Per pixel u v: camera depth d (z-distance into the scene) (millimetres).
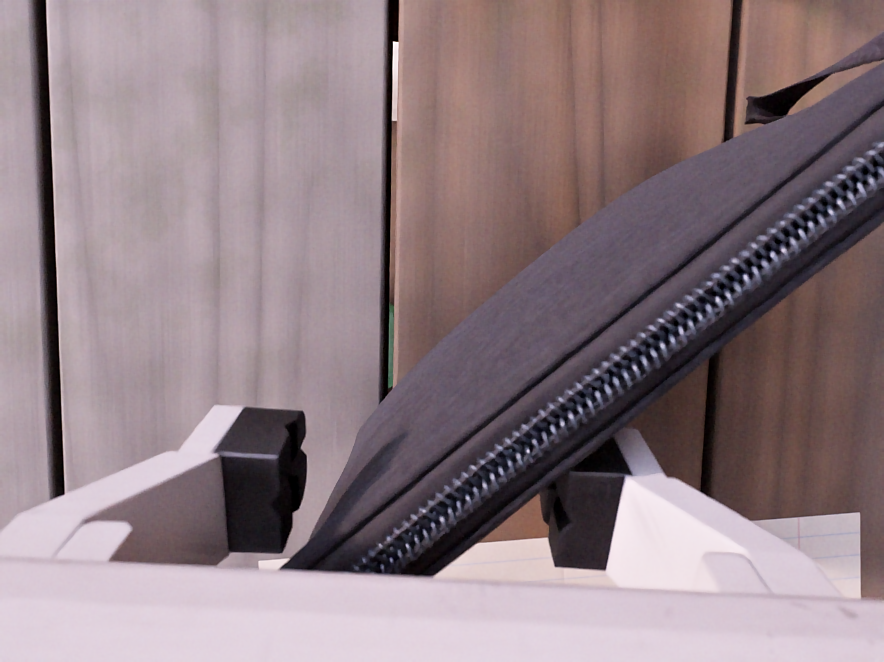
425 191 194
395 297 197
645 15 190
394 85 734
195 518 83
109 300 195
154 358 197
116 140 190
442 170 193
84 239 193
